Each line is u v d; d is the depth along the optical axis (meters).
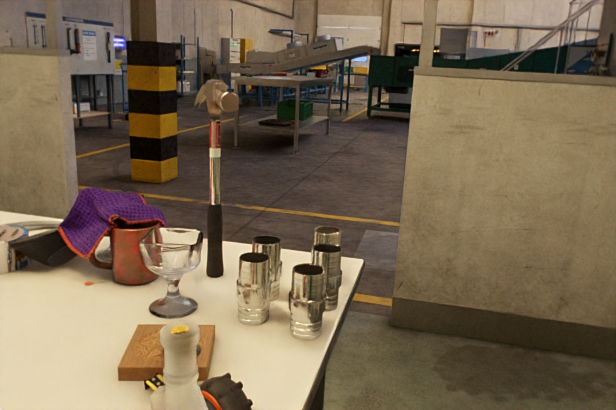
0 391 0.559
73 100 10.307
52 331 0.684
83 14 10.318
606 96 1.873
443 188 2.091
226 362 0.636
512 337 2.163
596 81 1.866
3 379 0.579
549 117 1.935
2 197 2.631
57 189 2.538
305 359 0.651
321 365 0.645
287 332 0.713
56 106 2.430
